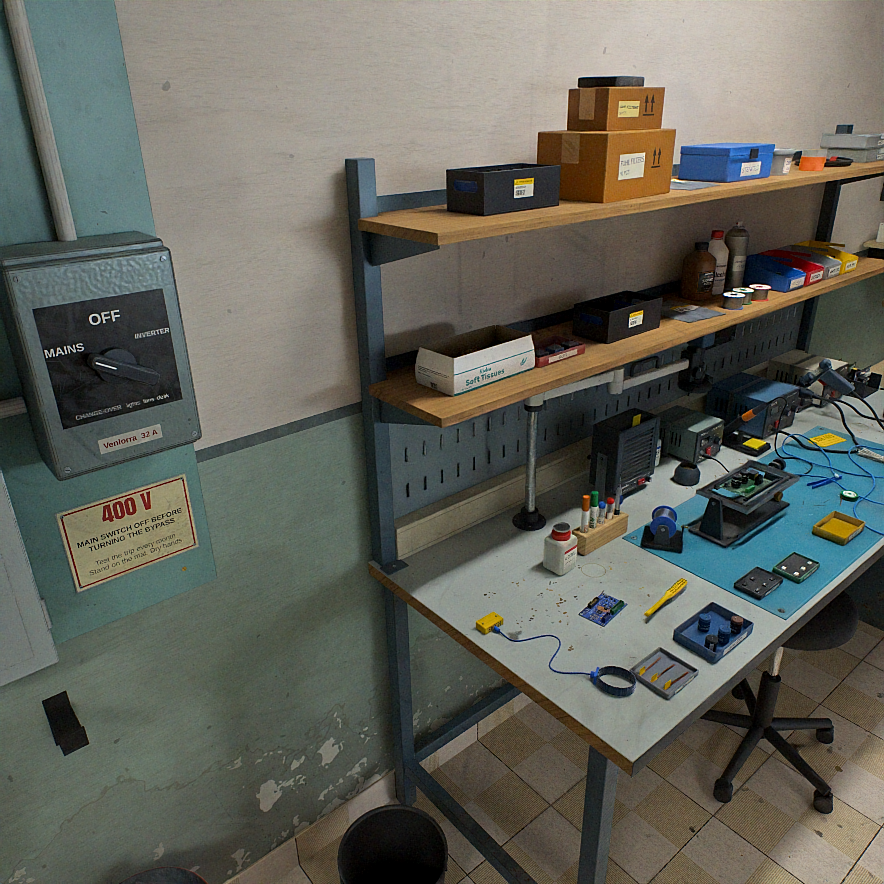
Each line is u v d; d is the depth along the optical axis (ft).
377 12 4.187
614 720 4.014
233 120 3.857
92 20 3.222
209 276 4.037
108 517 3.975
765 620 4.760
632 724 3.986
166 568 4.305
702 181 5.911
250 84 3.855
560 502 6.207
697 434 6.631
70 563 3.919
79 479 3.814
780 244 8.079
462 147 4.872
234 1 3.677
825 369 7.564
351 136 4.325
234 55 3.758
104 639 4.313
